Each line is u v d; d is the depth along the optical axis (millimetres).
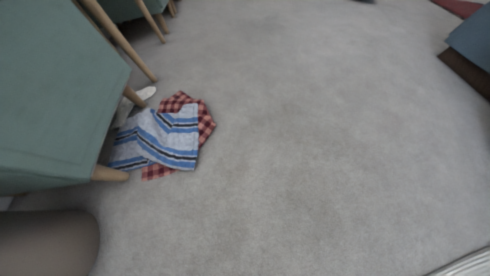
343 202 245
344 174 268
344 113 339
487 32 319
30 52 117
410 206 232
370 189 252
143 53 527
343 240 217
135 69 475
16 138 104
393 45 497
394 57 455
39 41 125
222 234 230
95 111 198
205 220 242
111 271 205
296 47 490
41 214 171
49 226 165
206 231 233
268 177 273
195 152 291
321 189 258
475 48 346
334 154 289
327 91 377
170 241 227
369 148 292
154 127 296
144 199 262
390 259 197
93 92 197
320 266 202
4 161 95
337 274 195
